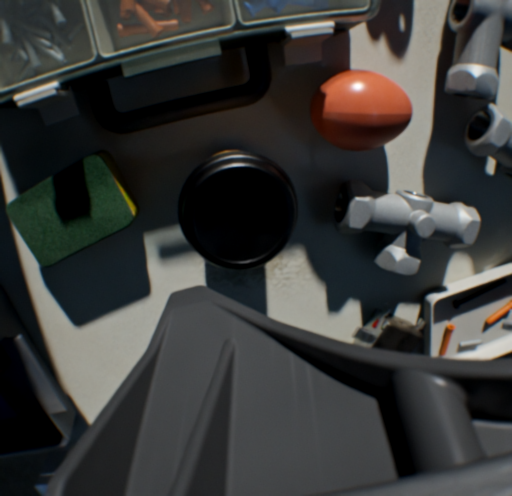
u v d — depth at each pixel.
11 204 0.241
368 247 0.322
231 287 0.322
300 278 0.327
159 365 0.090
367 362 0.059
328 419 0.063
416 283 0.345
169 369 0.088
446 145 0.292
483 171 0.306
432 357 0.053
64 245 0.259
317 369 0.074
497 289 0.358
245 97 0.229
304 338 0.074
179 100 0.228
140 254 0.300
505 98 0.280
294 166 0.286
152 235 0.295
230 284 0.321
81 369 0.340
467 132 0.272
